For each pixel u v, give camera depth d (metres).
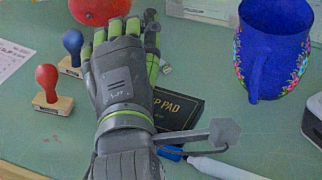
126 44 0.577
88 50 0.613
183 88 0.696
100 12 0.751
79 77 0.707
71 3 0.766
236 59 0.643
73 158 0.608
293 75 0.624
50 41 0.781
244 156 0.605
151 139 0.517
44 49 0.767
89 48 0.618
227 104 0.671
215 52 0.752
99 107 0.560
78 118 0.658
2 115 0.664
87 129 0.643
